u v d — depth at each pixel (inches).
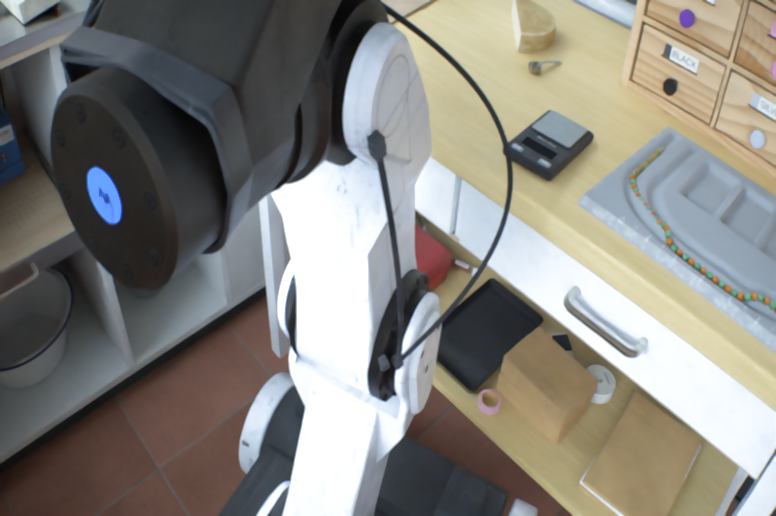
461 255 59.43
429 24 40.45
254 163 14.27
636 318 27.11
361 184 22.67
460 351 51.23
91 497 49.17
